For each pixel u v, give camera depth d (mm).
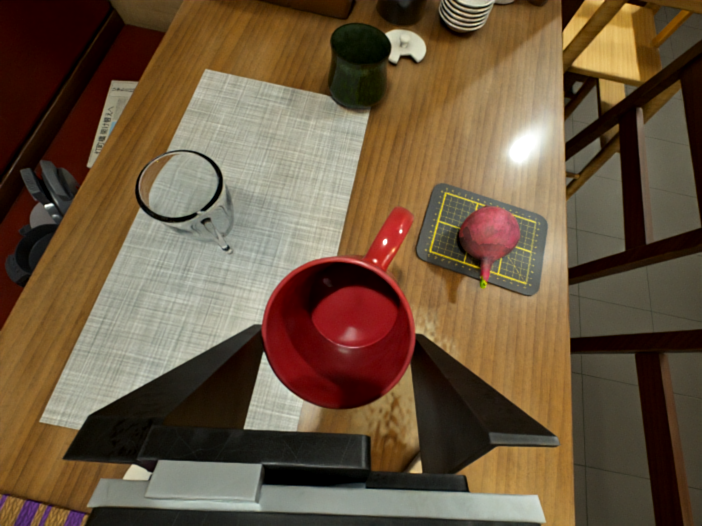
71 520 305
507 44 566
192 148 445
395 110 498
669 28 855
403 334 186
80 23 775
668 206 1372
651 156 1452
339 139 470
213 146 449
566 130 1460
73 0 747
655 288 1243
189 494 63
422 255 422
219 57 503
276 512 66
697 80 569
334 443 71
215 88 481
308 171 449
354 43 461
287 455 69
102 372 348
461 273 420
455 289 414
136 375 350
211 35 516
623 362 1140
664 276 1263
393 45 528
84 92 805
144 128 451
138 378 349
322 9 540
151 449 68
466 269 420
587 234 1295
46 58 716
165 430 70
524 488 348
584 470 1019
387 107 499
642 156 647
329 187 443
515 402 376
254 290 390
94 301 373
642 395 530
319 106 486
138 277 383
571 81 1456
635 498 1005
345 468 68
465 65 541
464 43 558
